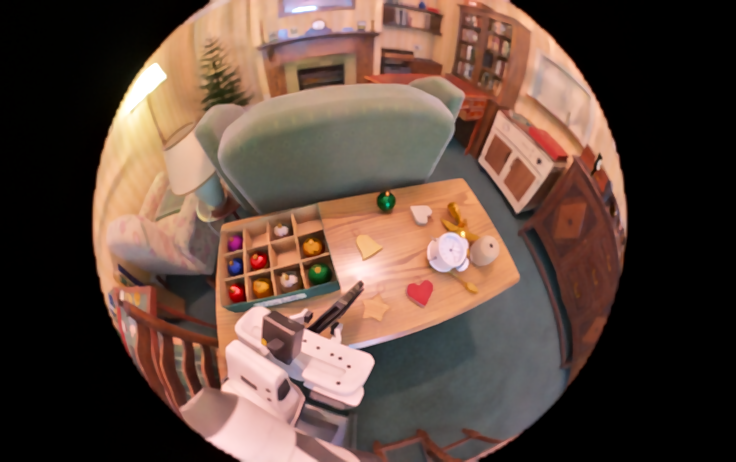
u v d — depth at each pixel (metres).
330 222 0.600
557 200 0.929
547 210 1.046
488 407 0.661
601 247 0.497
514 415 0.511
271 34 1.368
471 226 0.596
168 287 1.068
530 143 1.078
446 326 1.049
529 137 1.067
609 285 0.318
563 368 0.546
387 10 1.523
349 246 0.556
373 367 0.927
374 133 0.481
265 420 0.072
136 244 0.445
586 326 0.487
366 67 2.138
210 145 0.475
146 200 0.899
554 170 0.991
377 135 0.490
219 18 0.949
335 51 1.870
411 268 0.520
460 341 0.985
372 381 0.877
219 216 0.809
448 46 1.910
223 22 1.072
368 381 0.878
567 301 0.809
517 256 1.295
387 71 2.276
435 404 0.759
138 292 0.416
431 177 1.758
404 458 0.493
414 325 0.435
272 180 0.543
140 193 0.909
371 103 0.422
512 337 0.942
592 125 0.488
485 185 1.733
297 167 0.526
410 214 0.619
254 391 0.128
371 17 1.539
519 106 1.357
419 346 0.990
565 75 0.538
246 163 0.450
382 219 0.608
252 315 0.257
